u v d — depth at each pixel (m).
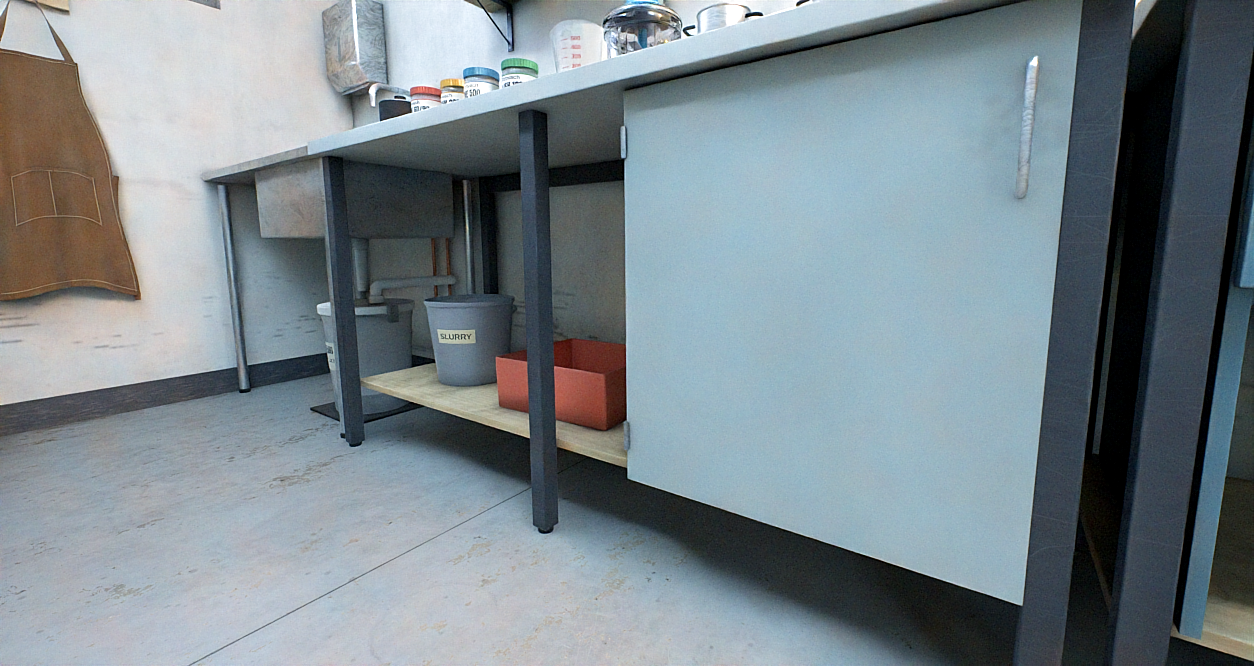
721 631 0.791
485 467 1.382
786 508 0.735
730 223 0.738
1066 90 0.512
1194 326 0.477
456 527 1.087
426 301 1.443
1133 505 0.516
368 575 0.930
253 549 1.012
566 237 1.721
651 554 0.989
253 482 1.300
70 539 1.050
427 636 0.784
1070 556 0.550
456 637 0.781
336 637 0.782
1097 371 0.923
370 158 1.464
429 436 1.609
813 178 0.663
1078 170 0.512
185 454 1.479
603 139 1.219
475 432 1.642
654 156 0.800
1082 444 0.534
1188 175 0.469
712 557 0.978
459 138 1.199
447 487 1.268
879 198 0.621
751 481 0.763
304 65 2.256
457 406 1.279
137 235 1.856
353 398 1.509
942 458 0.612
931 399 0.612
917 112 0.588
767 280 0.715
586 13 1.571
